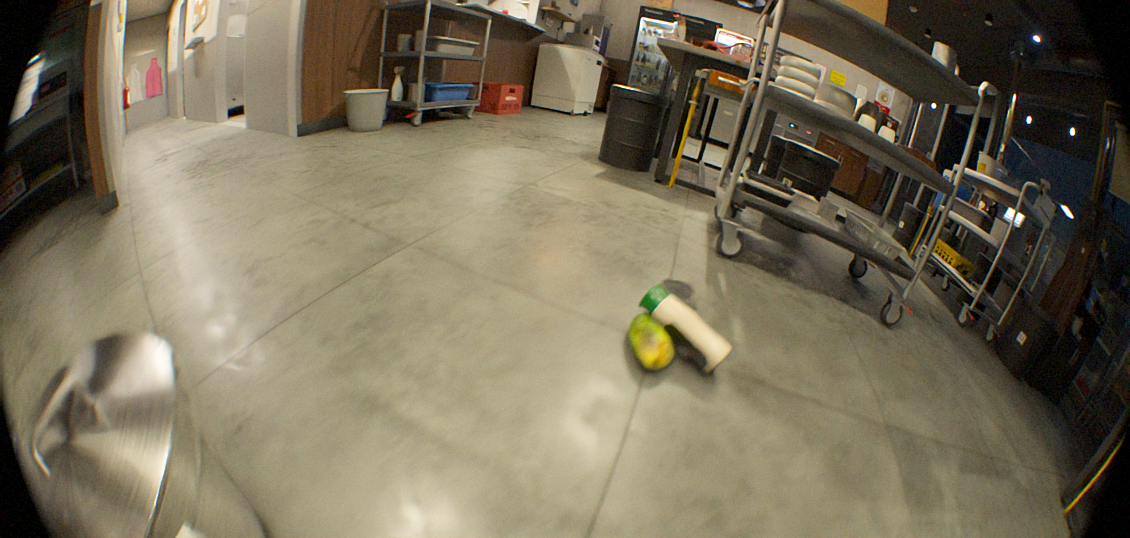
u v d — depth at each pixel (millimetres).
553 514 338
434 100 2169
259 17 1297
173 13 2025
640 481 390
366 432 369
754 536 323
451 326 573
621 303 727
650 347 542
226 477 179
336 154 1331
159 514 62
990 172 979
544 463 394
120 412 78
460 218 939
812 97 763
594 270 824
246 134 1644
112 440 61
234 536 140
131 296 351
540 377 517
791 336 731
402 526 284
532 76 3965
